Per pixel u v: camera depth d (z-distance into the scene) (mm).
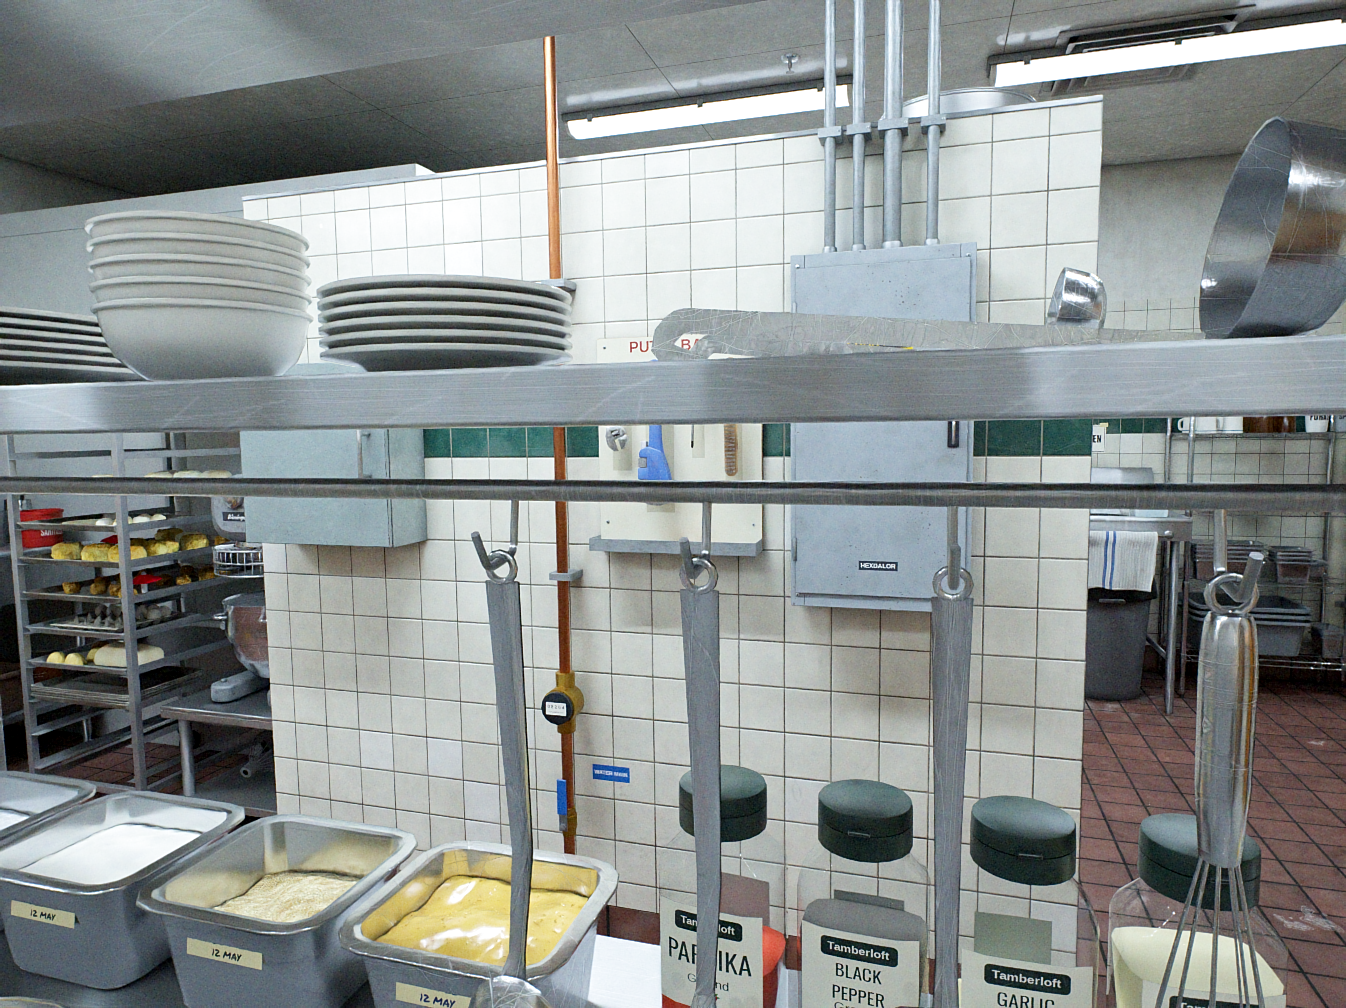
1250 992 495
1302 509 355
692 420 396
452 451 2184
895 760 1913
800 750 1977
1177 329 4411
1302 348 321
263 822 767
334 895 716
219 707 2805
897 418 369
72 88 785
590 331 2042
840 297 1754
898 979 549
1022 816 546
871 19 2791
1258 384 327
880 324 437
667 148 1942
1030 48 3025
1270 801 3024
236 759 3549
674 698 2060
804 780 1980
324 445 2102
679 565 2026
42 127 3663
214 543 3335
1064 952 1840
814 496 413
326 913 621
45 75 756
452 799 2277
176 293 579
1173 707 4025
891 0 1723
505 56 3029
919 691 1883
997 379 354
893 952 548
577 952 621
